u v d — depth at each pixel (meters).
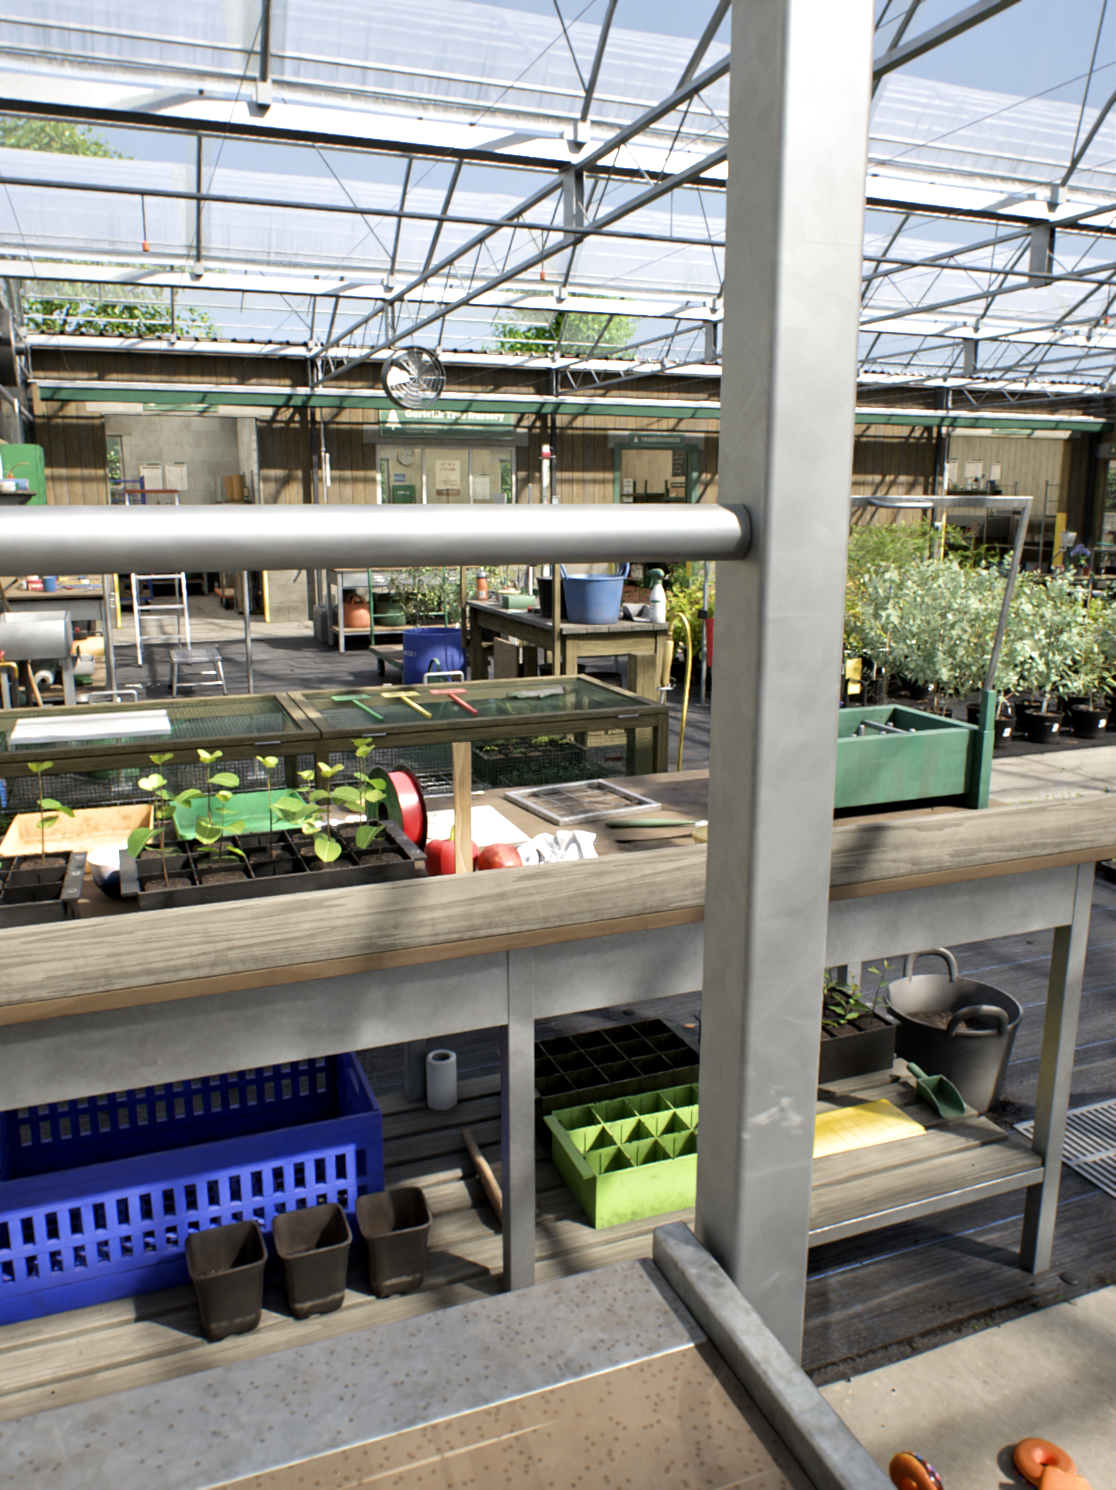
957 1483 1.654
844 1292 2.060
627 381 14.334
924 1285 2.078
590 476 14.409
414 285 8.309
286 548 0.257
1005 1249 2.177
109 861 1.686
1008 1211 2.295
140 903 1.392
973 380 16.051
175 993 1.371
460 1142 2.107
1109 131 7.562
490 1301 0.338
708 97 6.143
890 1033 2.360
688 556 0.298
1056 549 17.562
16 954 1.294
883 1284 2.081
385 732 3.294
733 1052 0.331
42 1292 1.640
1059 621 6.579
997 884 1.873
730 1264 0.343
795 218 0.279
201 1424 0.292
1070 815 1.859
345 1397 0.301
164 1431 0.290
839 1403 1.806
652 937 1.644
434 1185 1.988
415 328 8.352
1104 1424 1.759
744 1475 0.277
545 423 14.051
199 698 3.757
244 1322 1.614
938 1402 1.806
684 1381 0.308
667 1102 2.061
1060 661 6.627
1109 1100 2.712
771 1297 0.349
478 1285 1.721
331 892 1.422
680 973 1.675
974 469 19.771
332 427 13.124
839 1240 2.206
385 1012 1.513
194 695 8.365
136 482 15.425
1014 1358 1.899
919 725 2.267
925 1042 2.628
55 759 2.983
